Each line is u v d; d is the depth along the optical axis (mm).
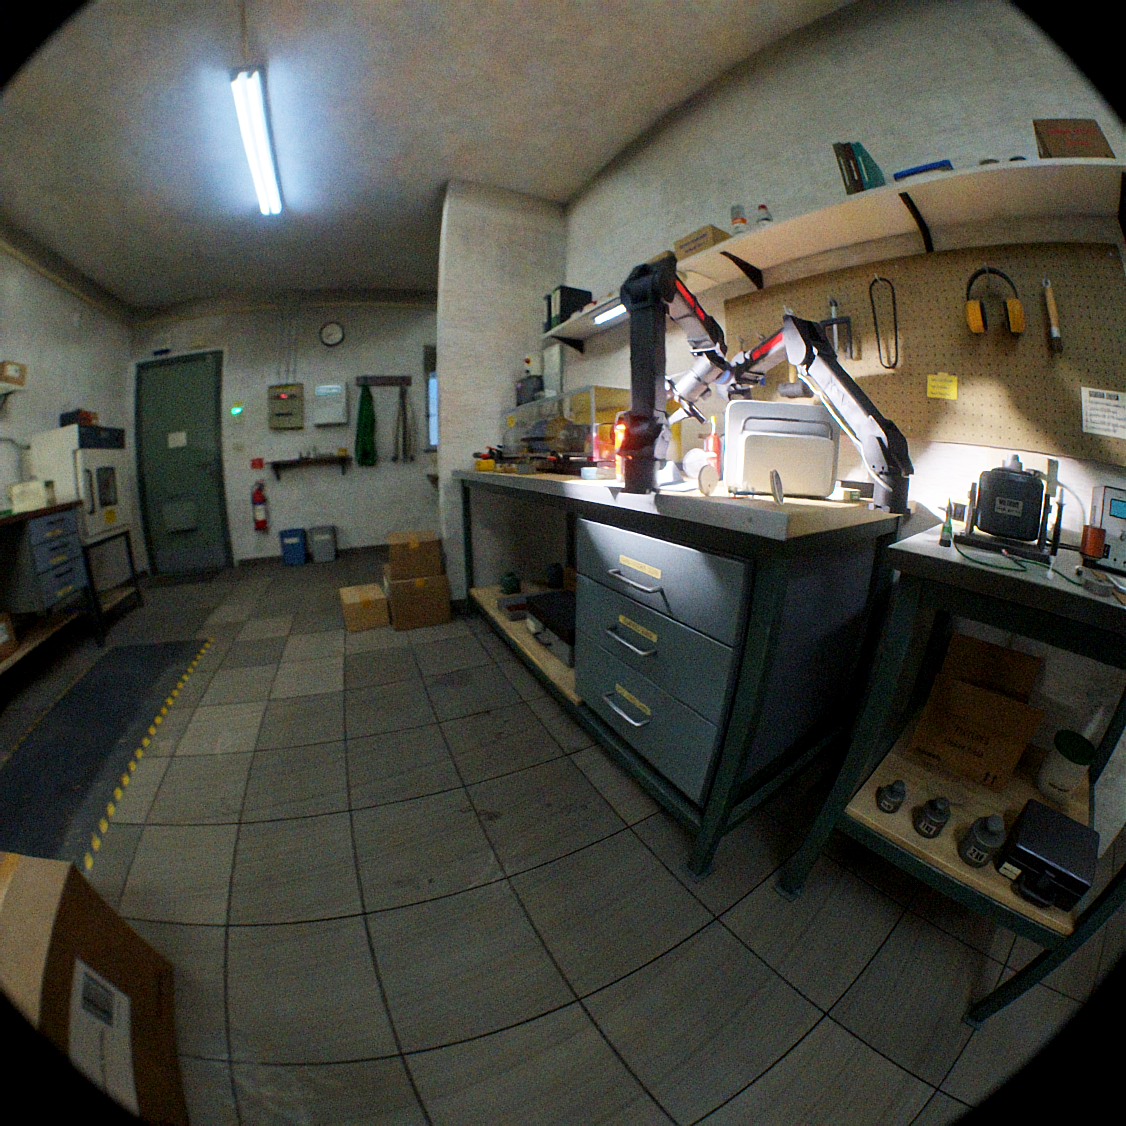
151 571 2771
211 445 2923
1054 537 240
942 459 714
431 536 2172
